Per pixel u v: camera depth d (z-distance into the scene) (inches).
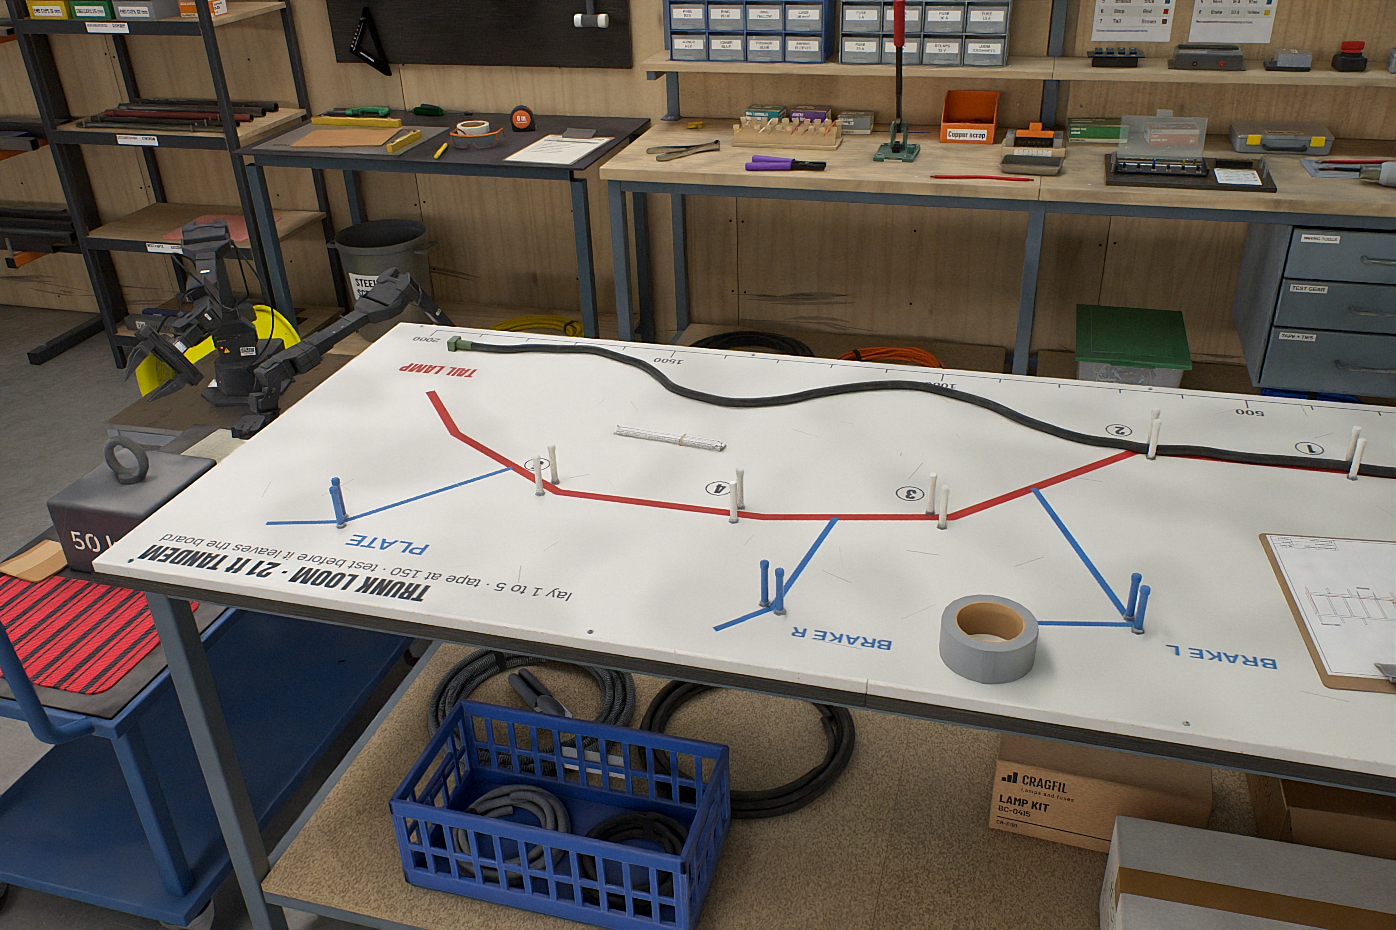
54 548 87.94
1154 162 119.24
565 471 71.84
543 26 150.32
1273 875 66.52
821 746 88.02
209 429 104.75
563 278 168.13
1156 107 133.23
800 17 132.52
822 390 79.30
